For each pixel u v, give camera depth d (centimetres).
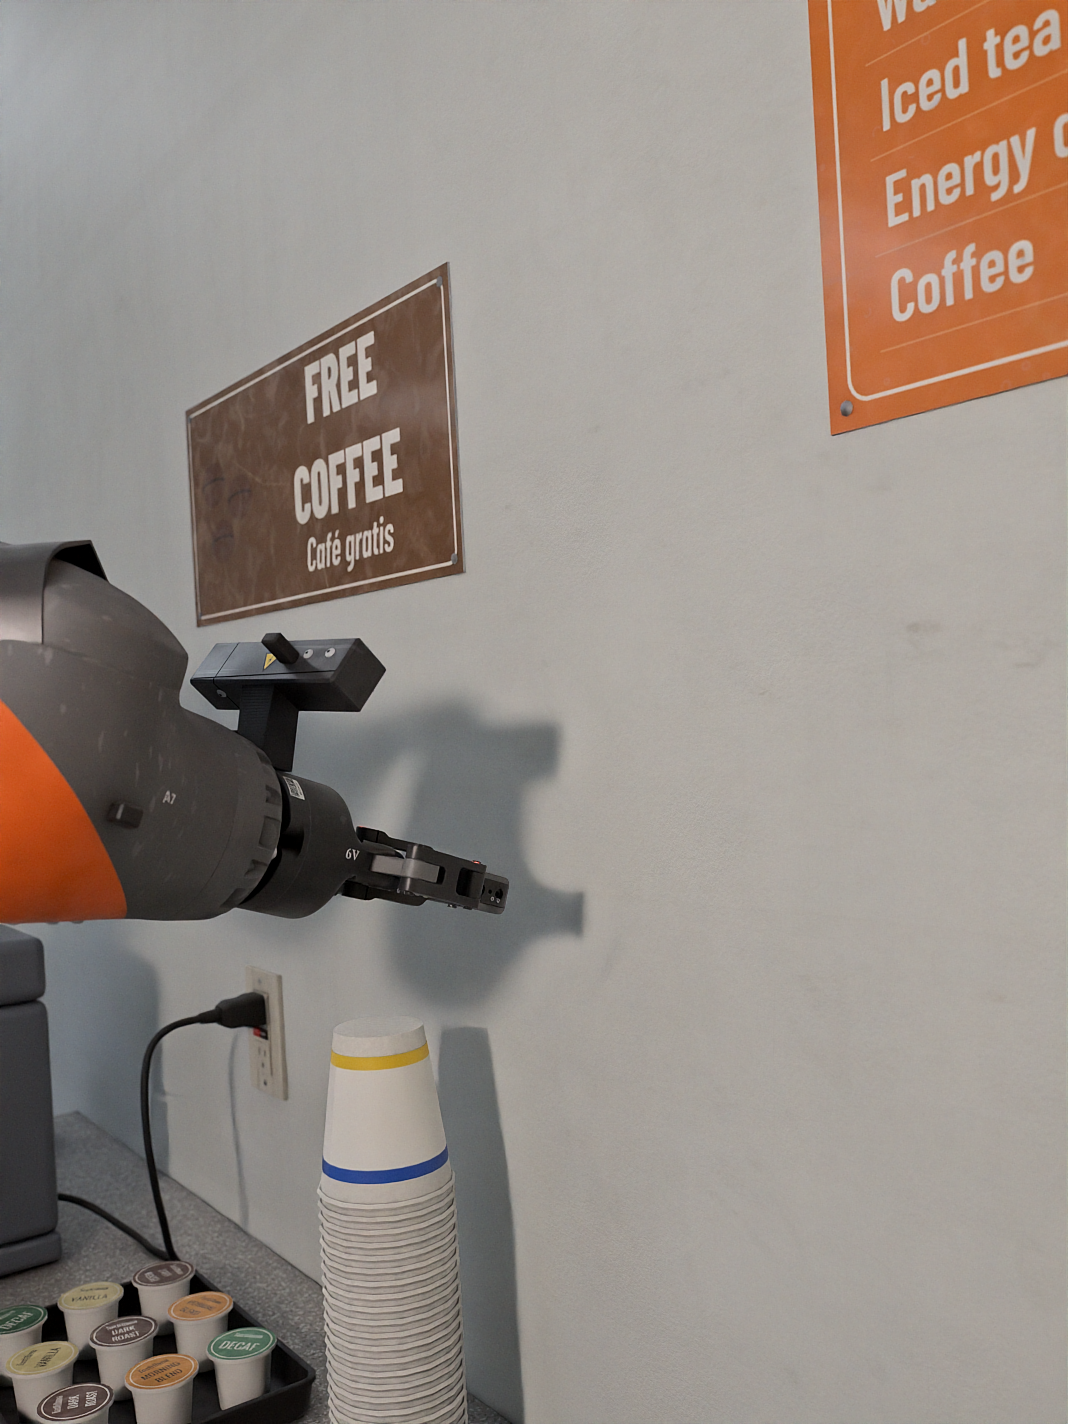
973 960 60.2
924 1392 63.5
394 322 99.1
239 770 63.1
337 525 107.8
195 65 127.8
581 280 81.1
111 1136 161.7
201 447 130.2
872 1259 65.8
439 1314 82.8
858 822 65.3
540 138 83.8
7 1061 121.3
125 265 145.9
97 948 164.7
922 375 60.8
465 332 91.7
